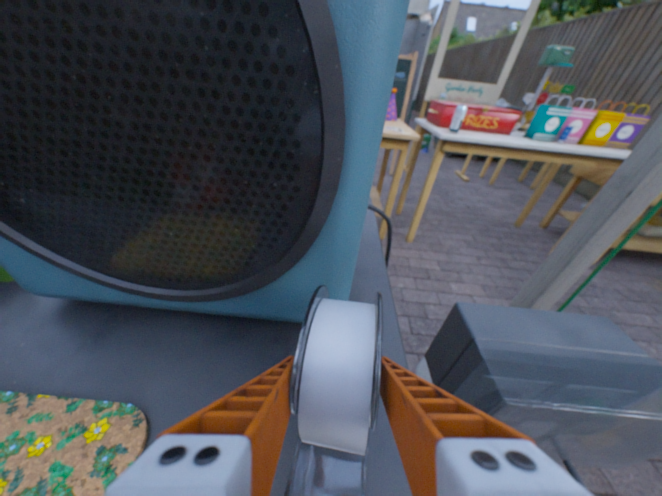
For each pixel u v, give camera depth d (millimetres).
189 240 165
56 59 110
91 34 104
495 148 1335
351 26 101
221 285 189
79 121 124
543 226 2128
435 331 1142
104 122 124
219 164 134
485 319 306
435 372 362
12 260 191
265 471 63
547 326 306
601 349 286
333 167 129
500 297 1373
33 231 168
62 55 109
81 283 203
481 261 1645
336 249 169
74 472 143
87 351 204
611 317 1326
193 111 119
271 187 140
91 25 102
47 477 140
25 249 175
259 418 59
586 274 1634
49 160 137
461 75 6328
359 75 111
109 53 107
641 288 1564
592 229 474
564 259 523
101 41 105
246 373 201
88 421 163
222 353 213
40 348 203
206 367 202
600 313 1343
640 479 762
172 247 170
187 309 218
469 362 285
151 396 182
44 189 148
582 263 512
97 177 142
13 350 199
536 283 585
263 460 61
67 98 119
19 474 140
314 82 109
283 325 242
